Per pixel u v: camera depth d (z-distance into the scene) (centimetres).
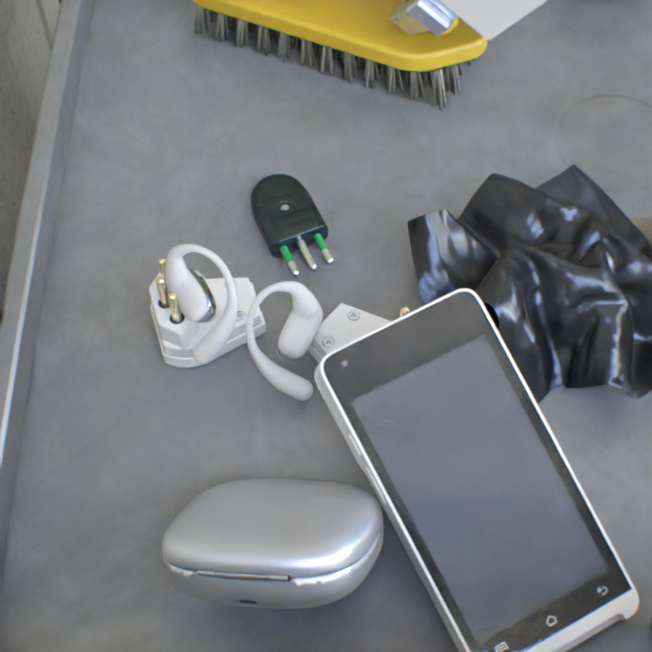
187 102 75.2
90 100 75.5
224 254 69.8
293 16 72.9
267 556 53.2
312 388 64.0
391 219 70.7
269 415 64.8
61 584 60.5
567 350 64.4
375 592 60.1
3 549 60.9
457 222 67.1
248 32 77.9
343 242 70.0
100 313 68.0
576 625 57.2
